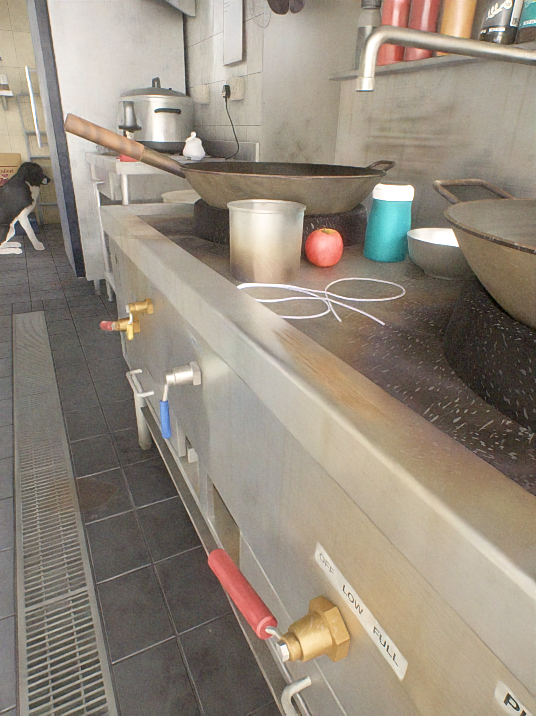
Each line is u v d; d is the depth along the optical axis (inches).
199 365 25.94
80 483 53.74
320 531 16.03
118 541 46.29
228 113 84.40
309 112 64.25
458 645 10.67
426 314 23.33
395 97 46.73
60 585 41.62
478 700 10.38
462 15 37.70
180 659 36.04
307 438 14.67
